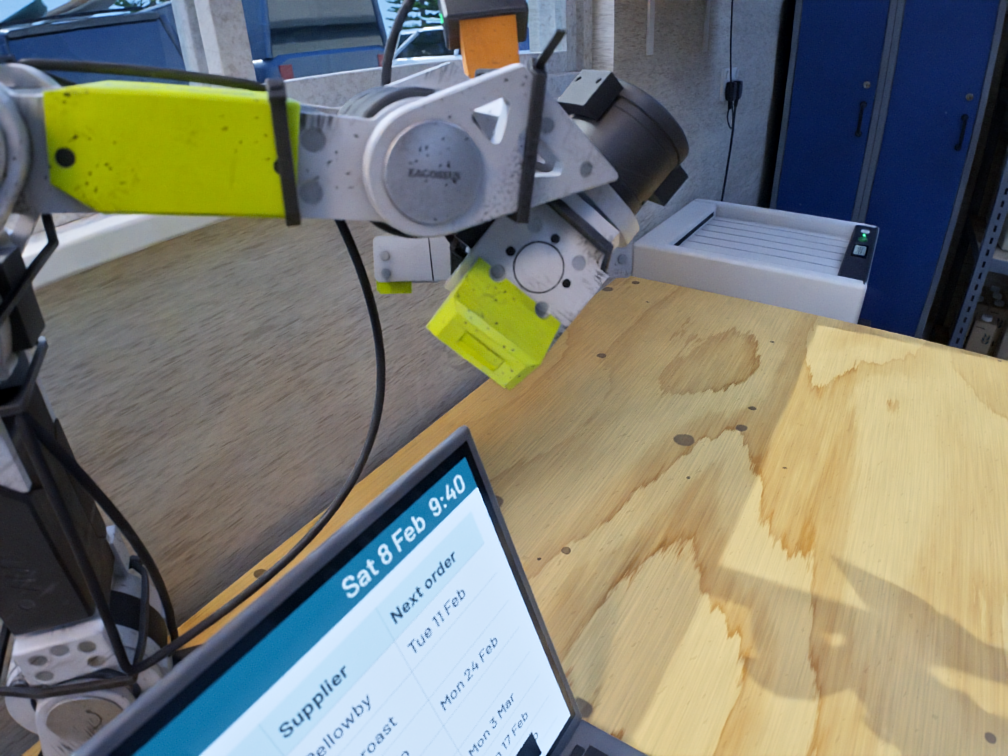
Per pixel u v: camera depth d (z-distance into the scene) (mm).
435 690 254
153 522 418
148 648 268
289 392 502
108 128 156
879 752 330
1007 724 330
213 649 178
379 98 196
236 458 471
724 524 512
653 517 525
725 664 396
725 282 985
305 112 183
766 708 365
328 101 502
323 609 210
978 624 399
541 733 318
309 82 479
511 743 296
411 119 189
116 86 161
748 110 1583
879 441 597
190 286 398
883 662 384
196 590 467
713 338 809
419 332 631
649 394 696
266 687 191
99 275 342
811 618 422
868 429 616
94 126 154
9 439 190
